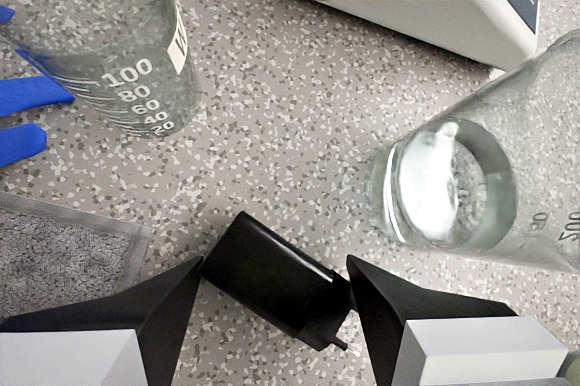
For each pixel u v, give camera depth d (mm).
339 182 154
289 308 110
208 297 134
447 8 140
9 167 124
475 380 67
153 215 133
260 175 146
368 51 168
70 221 122
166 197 135
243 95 149
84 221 123
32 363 57
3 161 112
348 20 168
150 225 132
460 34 153
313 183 151
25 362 57
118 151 133
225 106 147
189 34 147
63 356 59
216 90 147
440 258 161
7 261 116
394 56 172
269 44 156
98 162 131
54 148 128
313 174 152
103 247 124
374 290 96
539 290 172
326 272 116
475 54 165
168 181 136
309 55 160
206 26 150
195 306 132
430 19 148
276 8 160
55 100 123
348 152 157
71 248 121
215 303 134
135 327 70
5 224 117
